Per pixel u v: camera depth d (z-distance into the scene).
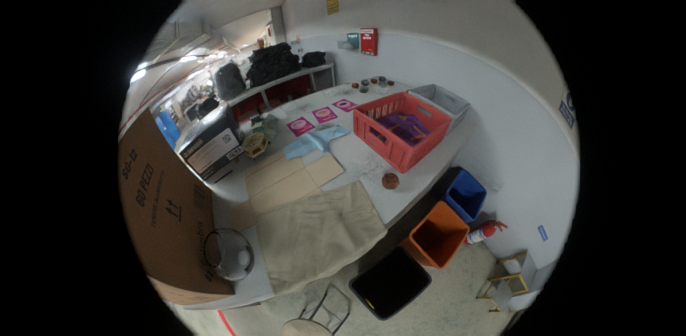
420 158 0.520
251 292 0.240
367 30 0.993
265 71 1.325
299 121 0.759
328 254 0.343
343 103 0.863
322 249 0.351
